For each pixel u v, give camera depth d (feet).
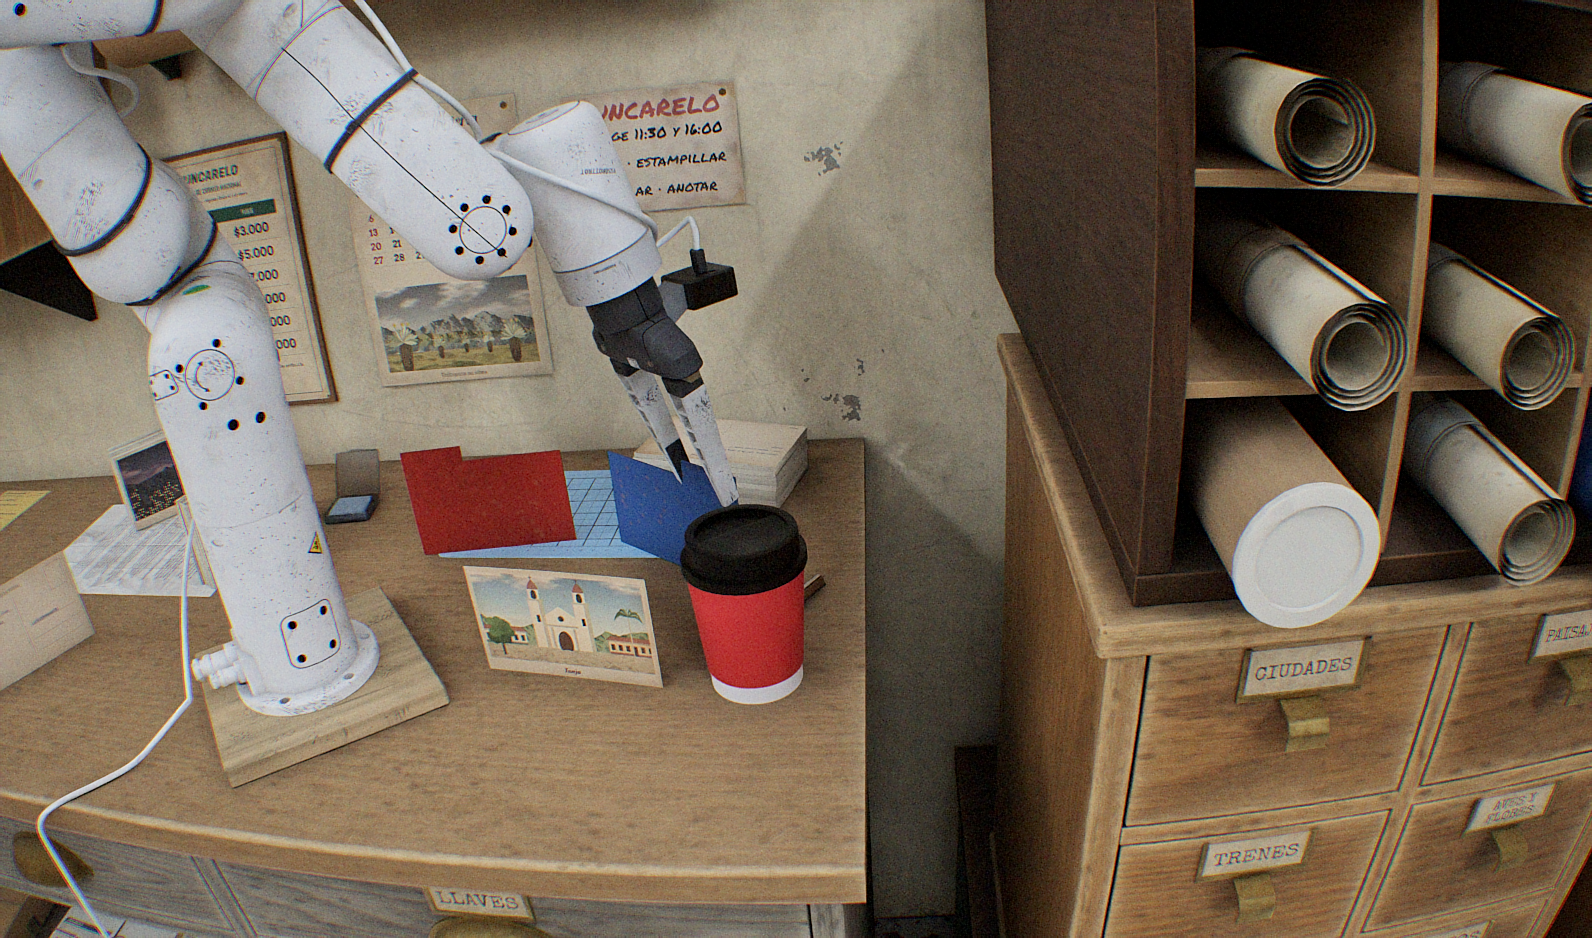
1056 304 2.303
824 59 3.210
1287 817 1.866
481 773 2.257
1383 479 1.587
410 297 3.601
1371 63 1.464
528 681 2.572
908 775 4.435
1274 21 1.851
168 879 2.239
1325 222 1.752
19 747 2.288
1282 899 1.973
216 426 2.082
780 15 3.154
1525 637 1.667
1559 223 1.497
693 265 2.602
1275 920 2.004
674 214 3.453
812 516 3.254
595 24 3.184
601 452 3.797
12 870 2.355
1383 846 1.905
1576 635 1.659
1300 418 1.961
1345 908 1.991
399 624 2.730
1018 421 2.794
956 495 3.848
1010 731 3.190
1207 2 2.239
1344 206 1.659
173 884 2.246
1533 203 1.576
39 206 1.783
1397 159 1.430
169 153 3.388
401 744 2.354
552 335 3.655
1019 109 2.607
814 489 3.416
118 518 3.589
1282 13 1.802
